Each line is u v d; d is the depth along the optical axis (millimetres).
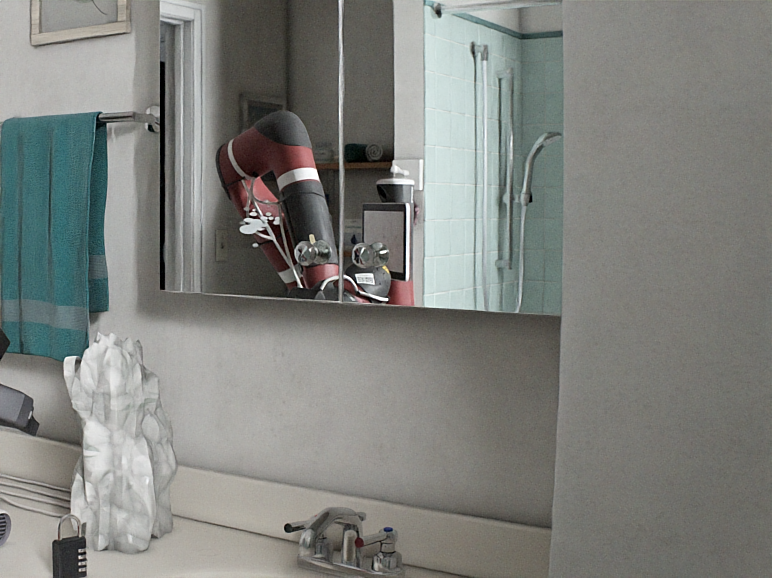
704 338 993
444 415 1577
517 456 1507
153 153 1904
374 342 1646
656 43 1008
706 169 985
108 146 1969
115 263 1971
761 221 954
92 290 1919
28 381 2128
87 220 1876
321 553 1589
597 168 1054
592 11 1047
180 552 1681
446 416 1575
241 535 1768
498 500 1527
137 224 1934
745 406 969
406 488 1621
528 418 1494
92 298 1923
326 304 1697
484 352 1534
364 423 1663
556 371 1466
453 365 1565
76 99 2014
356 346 1667
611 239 1048
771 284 951
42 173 1949
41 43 2045
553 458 1473
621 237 1042
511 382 1509
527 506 1499
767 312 954
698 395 998
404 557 1602
